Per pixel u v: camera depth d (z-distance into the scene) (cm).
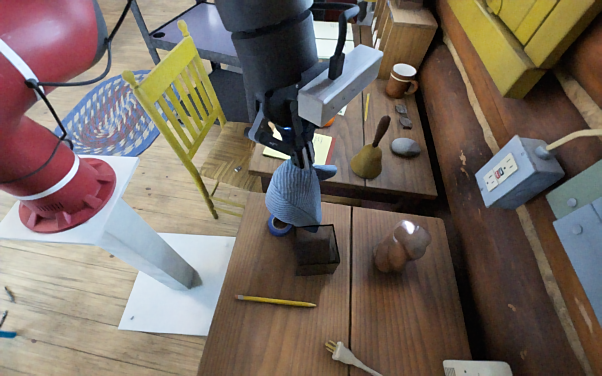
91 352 106.6
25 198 47.2
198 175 111.3
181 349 108.1
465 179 58.3
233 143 120.0
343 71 19.7
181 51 92.7
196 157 172.8
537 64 38.5
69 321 113.4
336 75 18.7
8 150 38.4
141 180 160.9
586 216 20.9
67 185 50.4
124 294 120.8
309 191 35.9
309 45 21.2
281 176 34.1
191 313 115.4
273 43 19.7
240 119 167.3
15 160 40.3
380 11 108.7
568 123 37.9
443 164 68.4
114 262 129.9
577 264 21.1
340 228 56.6
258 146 76.5
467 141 61.6
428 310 46.7
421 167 72.3
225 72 200.1
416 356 42.5
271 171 70.9
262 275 50.4
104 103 205.1
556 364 34.4
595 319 28.9
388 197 76.8
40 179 45.6
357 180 69.3
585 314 30.4
